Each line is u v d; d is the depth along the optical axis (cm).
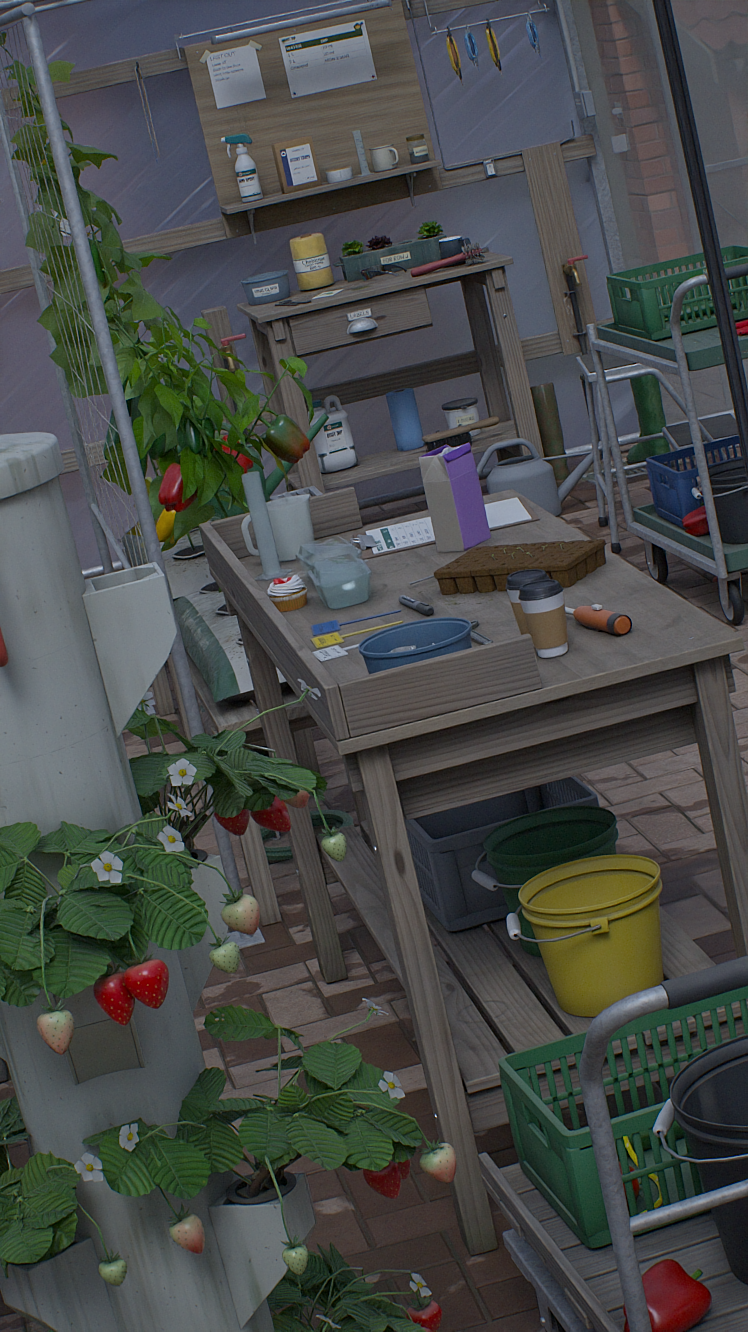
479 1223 400.2
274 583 461.3
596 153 930.2
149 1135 214.1
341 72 907.2
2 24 591.8
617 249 942.3
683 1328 309.3
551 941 400.6
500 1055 401.9
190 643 594.0
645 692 388.5
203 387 558.1
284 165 897.0
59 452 211.8
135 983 199.0
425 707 378.6
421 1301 250.7
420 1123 452.4
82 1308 221.3
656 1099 441.0
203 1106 219.8
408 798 391.0
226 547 483.1
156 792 229.3
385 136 914.8
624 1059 364.0
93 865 195.9
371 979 522.6
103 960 199.7
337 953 523.2
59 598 210.2
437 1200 422.9
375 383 933.9
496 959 440.1
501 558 445.8
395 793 383.3
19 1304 221.0
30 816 211.2
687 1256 329.6
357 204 918.2
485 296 925.1
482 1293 389.4
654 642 391.7
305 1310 396.2
